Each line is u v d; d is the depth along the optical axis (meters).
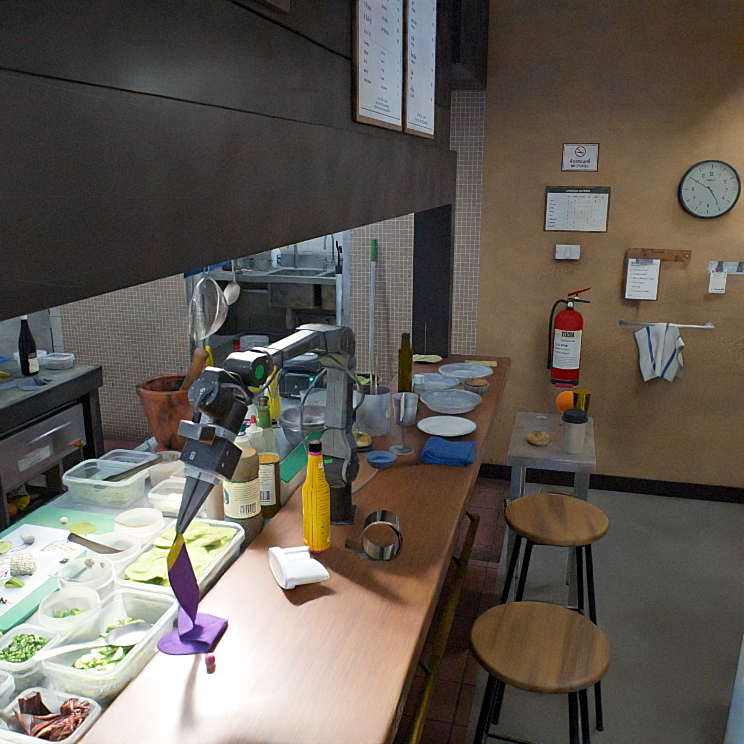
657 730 2.266
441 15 2.519
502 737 1.922
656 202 3.586
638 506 3.823
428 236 2.875
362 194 1.593
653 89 3.459
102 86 0.691
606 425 3.936
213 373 1.182
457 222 3.866
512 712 2.354
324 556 1.450
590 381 3.898
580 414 2.535
